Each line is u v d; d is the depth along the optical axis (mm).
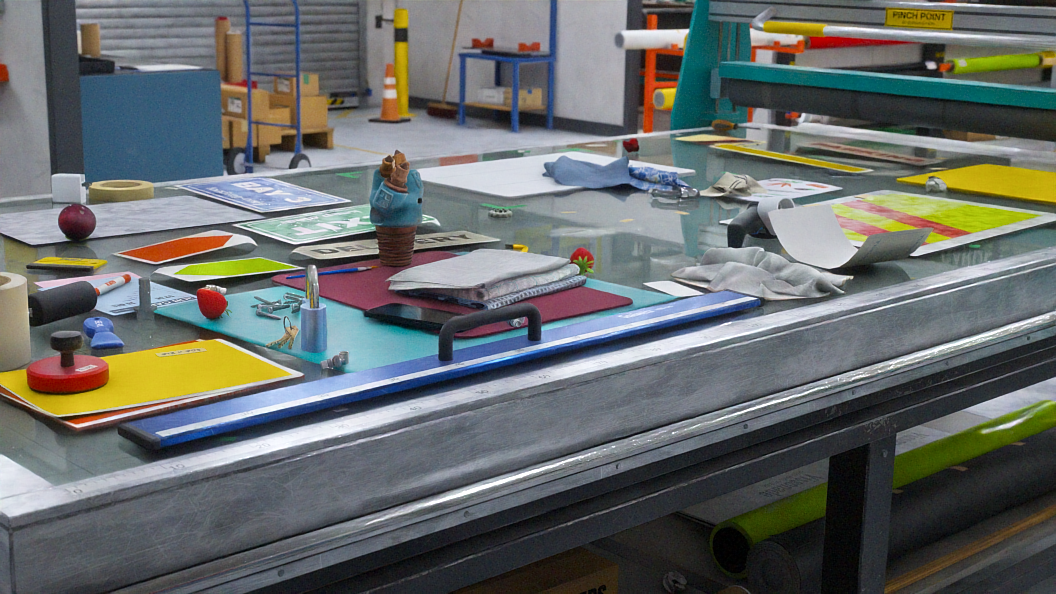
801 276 2263
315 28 12373
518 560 1742
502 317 1867
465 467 1718
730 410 1988
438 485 1695
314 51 12409
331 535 1552
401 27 12208
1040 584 3444
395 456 1642
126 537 1429
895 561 2948
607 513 1836
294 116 10135
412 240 2385
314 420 1661
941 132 11322
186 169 6510
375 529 1588
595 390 1847
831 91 4072
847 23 4017
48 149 5713
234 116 9310
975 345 2383
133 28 11276
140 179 6369
